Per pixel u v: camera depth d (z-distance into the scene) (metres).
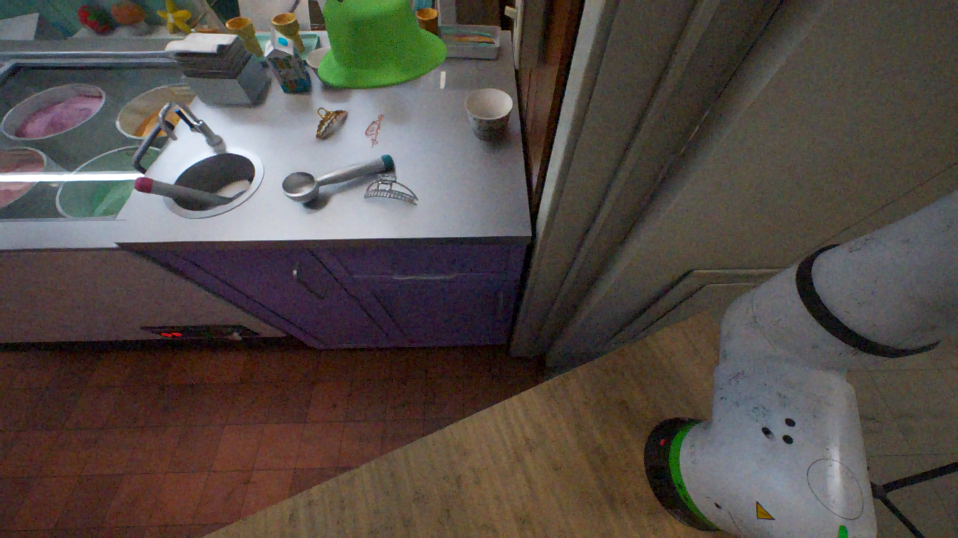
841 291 0.317
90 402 1.287
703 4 0.266
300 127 0.745
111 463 1.190
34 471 1.176
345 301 0.885
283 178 0.670
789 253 0.558
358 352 1.392
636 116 0.370
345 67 0.299
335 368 1.359
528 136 0.697
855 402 0.360
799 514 0.308
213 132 0.704
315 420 1.264
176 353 1.382
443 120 0.762
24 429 1.240
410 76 0.297
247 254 0.661
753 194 0.419
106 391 1.307
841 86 0.292
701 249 0.538
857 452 0.331
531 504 0.508
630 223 0.561
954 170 0.390
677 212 0.448
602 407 0.577
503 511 0.504
